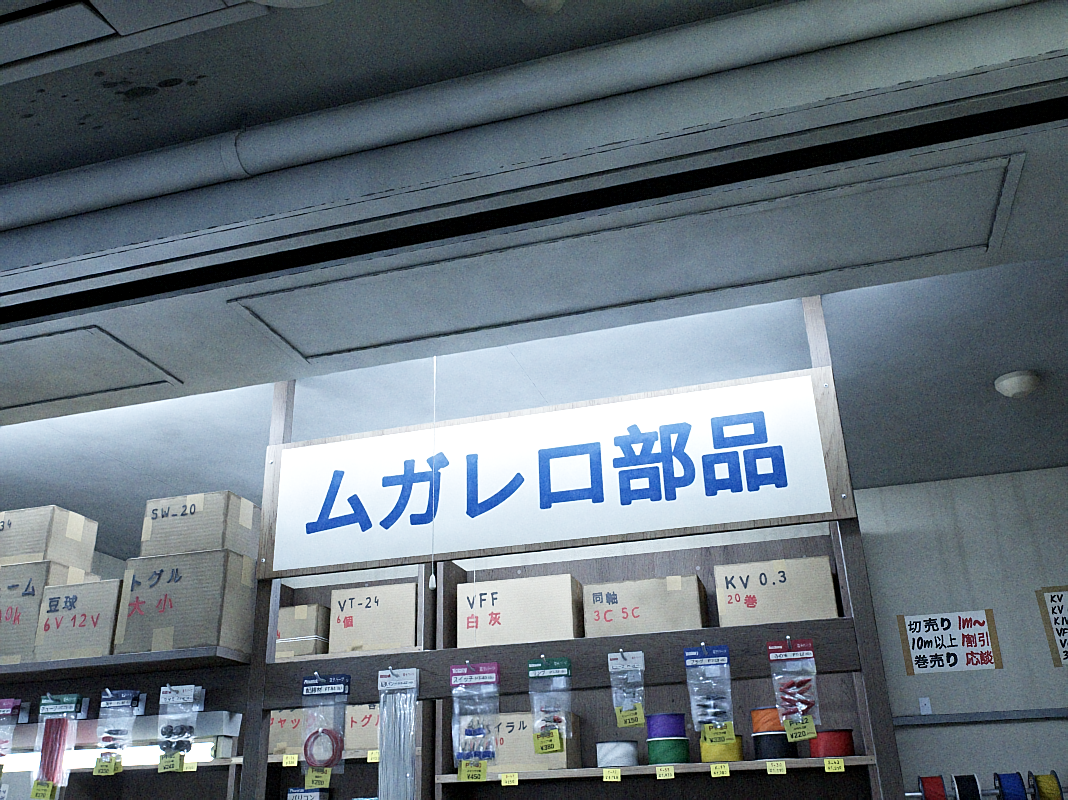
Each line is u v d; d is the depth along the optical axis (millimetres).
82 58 1284
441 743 3003
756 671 1703
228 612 1958
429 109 1297
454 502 1978
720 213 1392
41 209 1461
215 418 2474
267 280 1535
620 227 1424
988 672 2858
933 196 1377
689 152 1271
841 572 2855
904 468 2985
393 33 1294
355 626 3185
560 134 1280
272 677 1963
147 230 1433
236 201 1403
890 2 1150
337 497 2061
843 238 1470
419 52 1327
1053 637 2843
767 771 2706
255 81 1369
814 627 1703
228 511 2044
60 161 1519
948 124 1497
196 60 1329
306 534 2049
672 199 1372
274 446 2157
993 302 2026
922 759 2822
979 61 1143
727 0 1258
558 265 1518
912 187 1355
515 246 1465
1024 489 3020
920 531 3061
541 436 1978
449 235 1739
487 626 3104
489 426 2021
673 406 1920
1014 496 3021
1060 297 2014
